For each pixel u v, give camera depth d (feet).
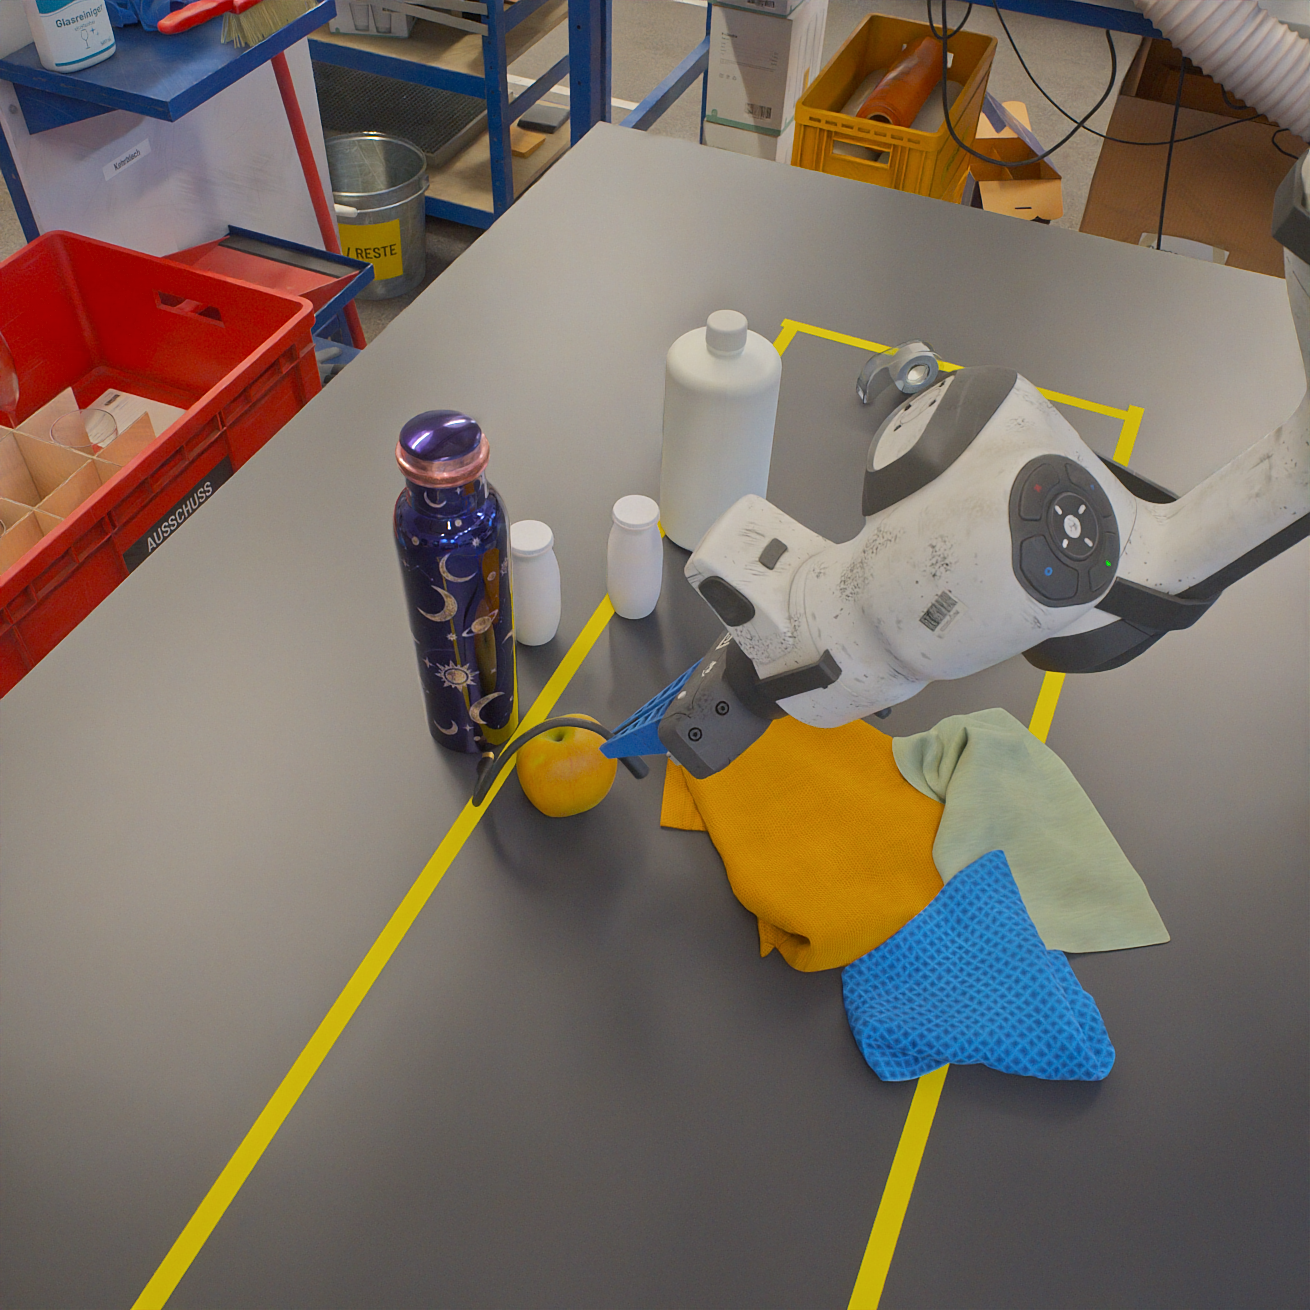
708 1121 2.494
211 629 3.329
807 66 9.374
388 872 2.851
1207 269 4.688
